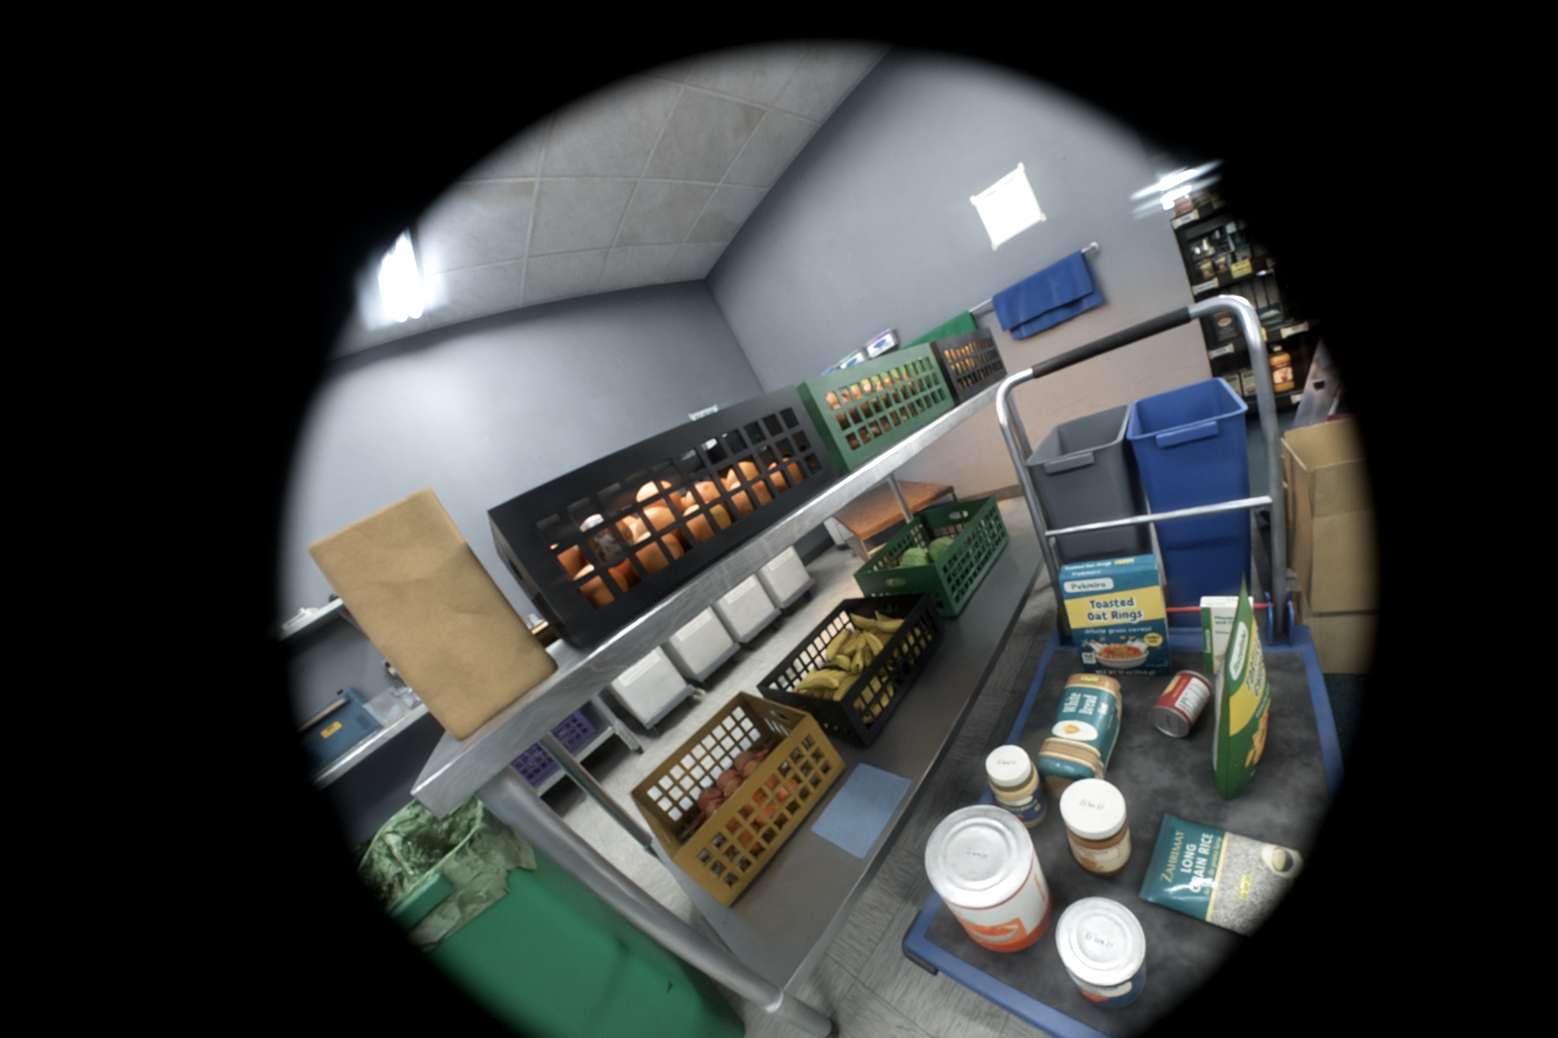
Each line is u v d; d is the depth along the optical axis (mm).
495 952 423
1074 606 822
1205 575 913
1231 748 470
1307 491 565
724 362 3412
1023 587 1310
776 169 2293
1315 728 505
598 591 460
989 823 542
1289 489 700
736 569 539
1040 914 484
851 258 2485
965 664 1115
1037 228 1791
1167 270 1558
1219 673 484
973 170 1781
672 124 1574
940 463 3025
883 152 1957
